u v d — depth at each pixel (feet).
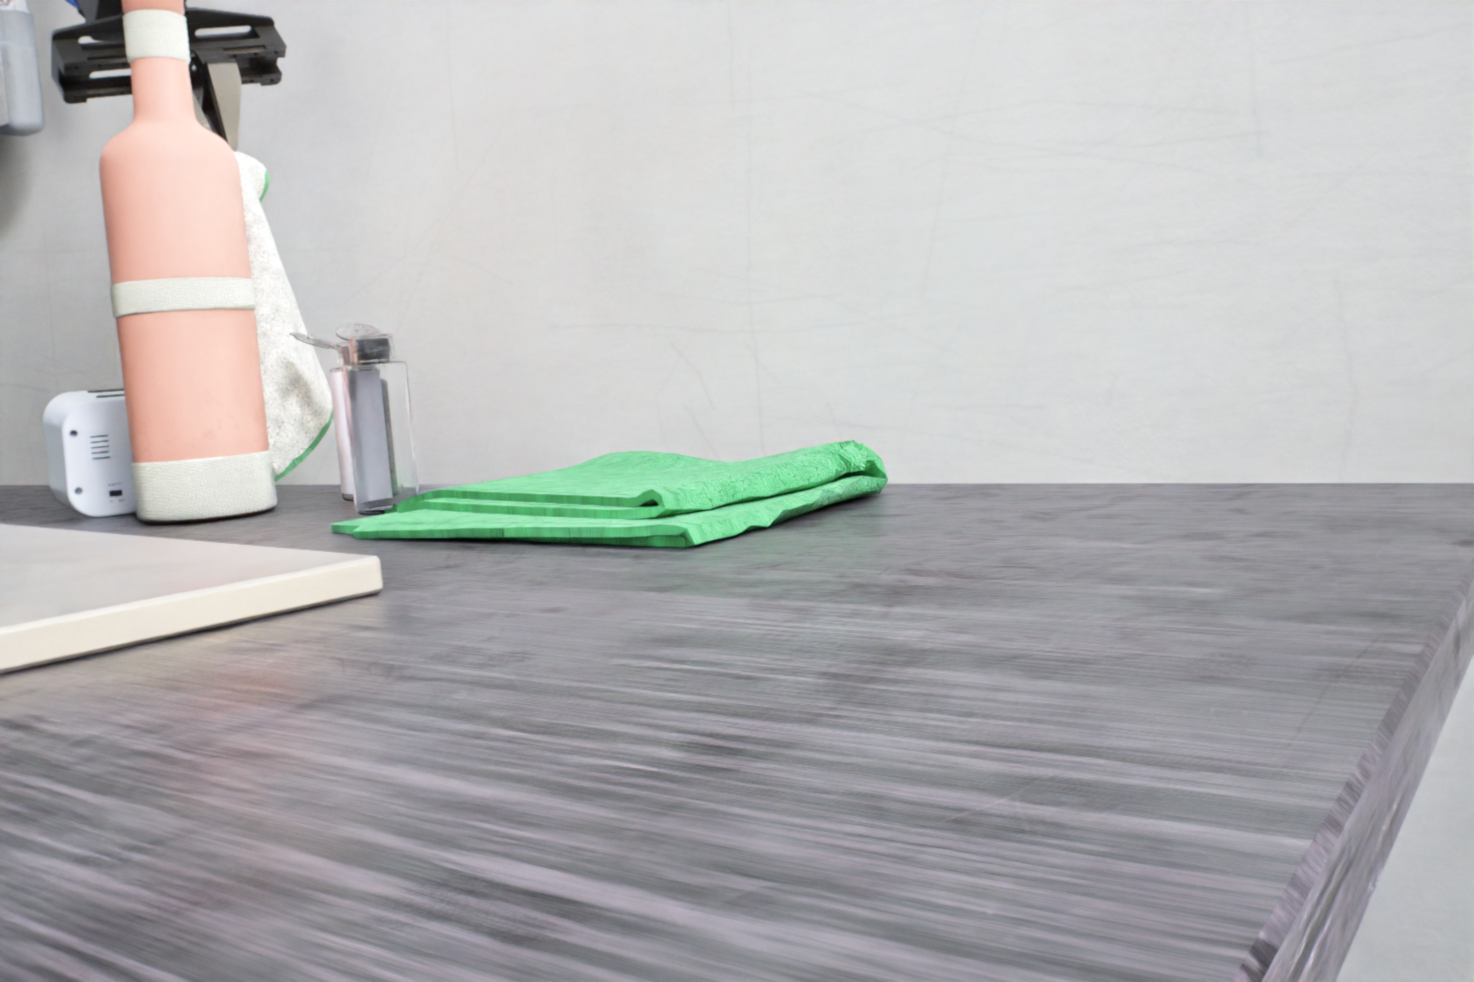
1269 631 0.956
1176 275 2.044
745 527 1.667
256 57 2.977
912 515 1.753
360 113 3.082
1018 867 0.563
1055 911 0.517
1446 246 1.821
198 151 2.293
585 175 2.708
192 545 1.632
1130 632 0.986
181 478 2.313
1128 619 1.030
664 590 1.312
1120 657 0.912
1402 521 1.412
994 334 2.234
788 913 0.533
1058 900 0.527
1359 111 1.862
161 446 2.311
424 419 3.093
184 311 2.292
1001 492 1.943
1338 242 1.902
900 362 2.345
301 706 0.937
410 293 3.063
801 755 0.742
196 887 0.603
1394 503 1.549
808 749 0.753
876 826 0.624
